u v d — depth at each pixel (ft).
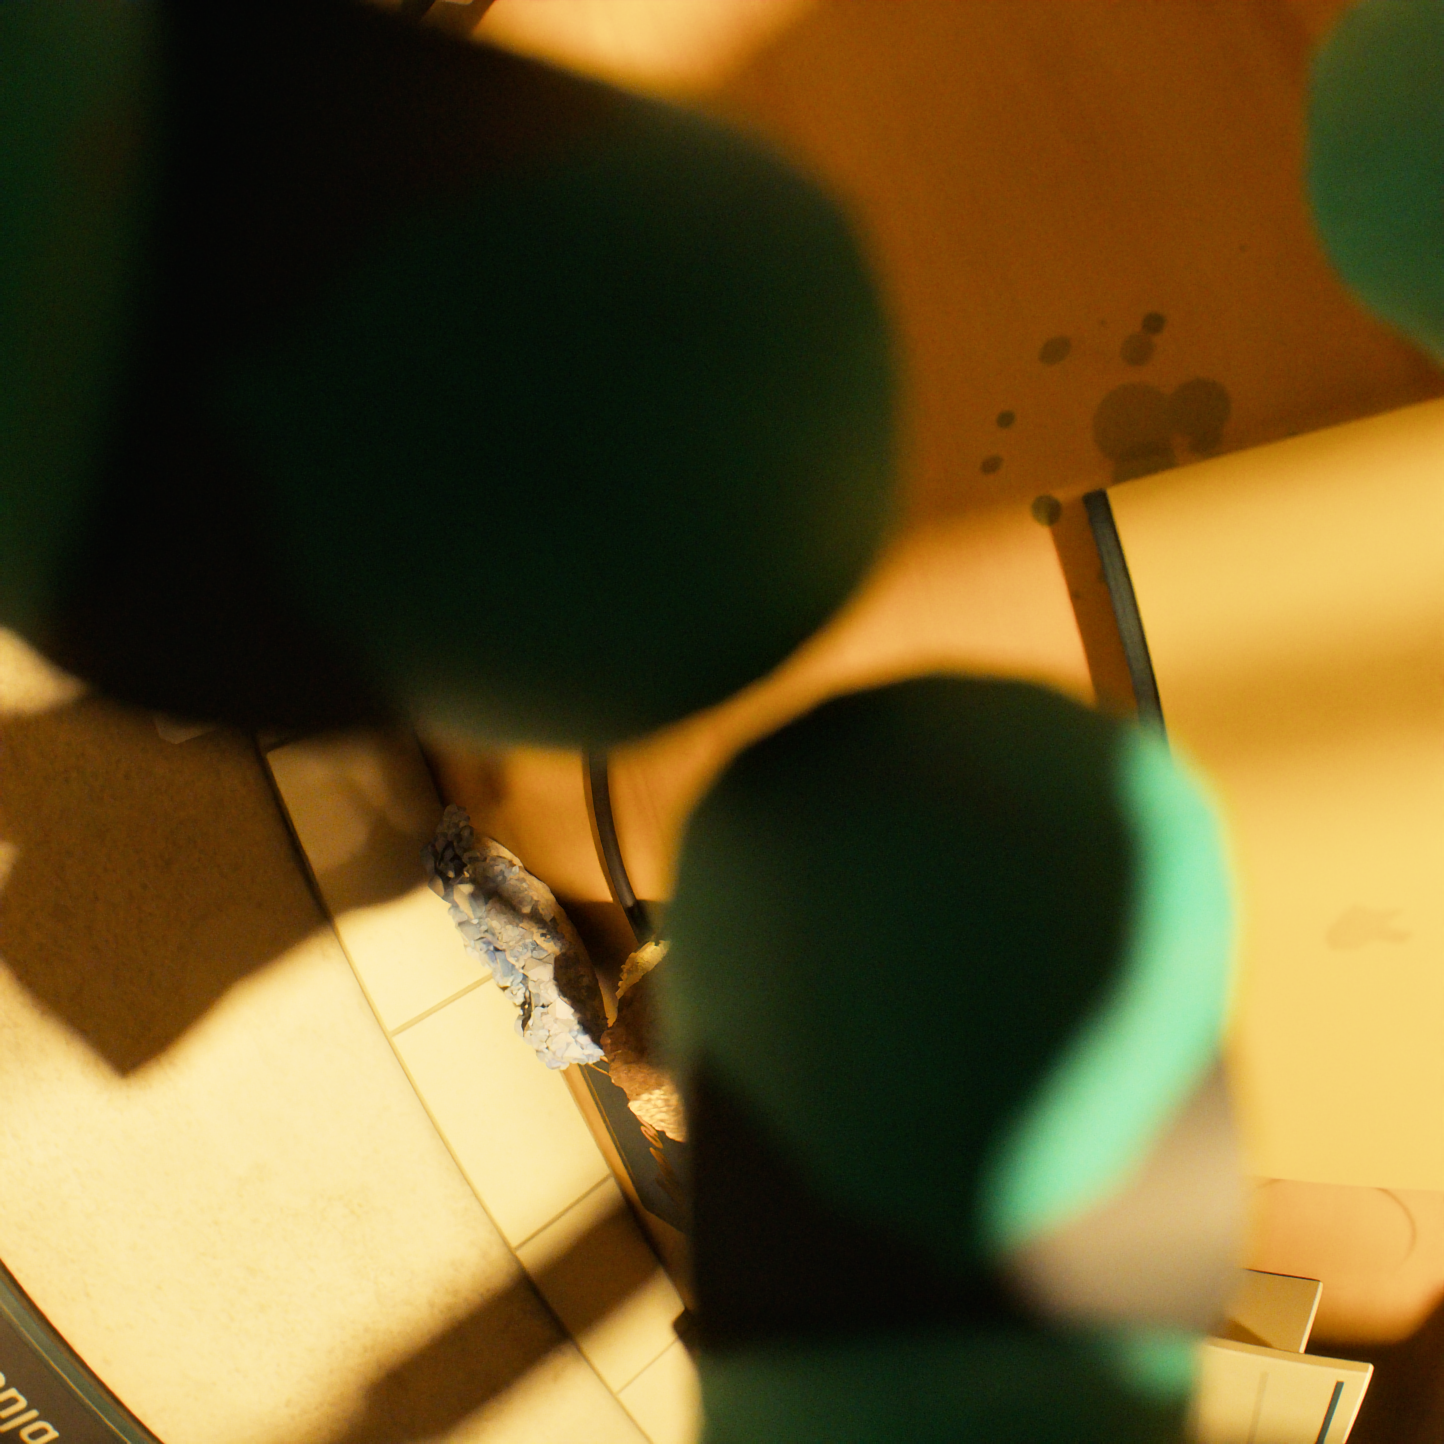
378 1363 1.007
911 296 0.456
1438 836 0.325
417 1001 1.165
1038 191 0.376
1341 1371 0.321
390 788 1.183
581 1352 1.249
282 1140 0.998
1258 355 0.333
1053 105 0.348
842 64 0.416
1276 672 0.370
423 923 1.192
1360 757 0.348
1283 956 0.408
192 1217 0.876
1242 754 0.397
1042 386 0.422
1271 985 0.418
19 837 0.812
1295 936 0.400
